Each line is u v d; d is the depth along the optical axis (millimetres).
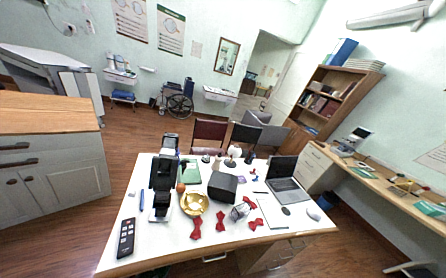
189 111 3547
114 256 605
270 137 2728
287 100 3429
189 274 1199
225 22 2821
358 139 2005
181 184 899
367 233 2116
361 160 2181
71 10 2375
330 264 1606
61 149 1084
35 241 1178
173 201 848
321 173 2133
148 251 639
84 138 1116
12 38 2450
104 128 2371
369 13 2212
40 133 984
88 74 1847
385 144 2025
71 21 2428
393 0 2035
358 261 1740
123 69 2784
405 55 2002
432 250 1751
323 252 1685
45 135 999
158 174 498
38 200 1206
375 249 1946
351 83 2185
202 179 1047
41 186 1158
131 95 2909
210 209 870
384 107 2071
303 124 2985
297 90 3194
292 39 3295
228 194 869
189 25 2717
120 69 2753
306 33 3305
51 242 1184
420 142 1816
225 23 2829
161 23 2615
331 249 1745
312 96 2710
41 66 1614
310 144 2322
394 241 1942
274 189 1150
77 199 1372
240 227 832
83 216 1341
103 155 1262
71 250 1165
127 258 608
